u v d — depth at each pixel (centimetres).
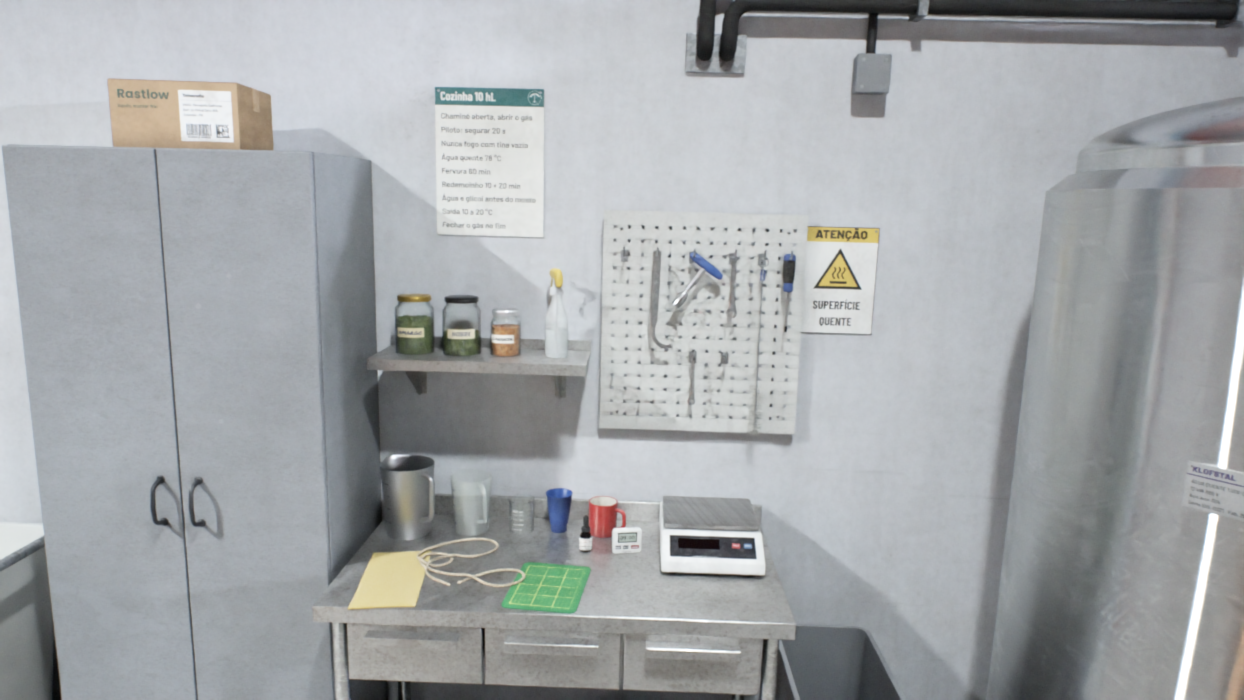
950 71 217.3
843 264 226.9
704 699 252.6
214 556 203.0
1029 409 180.7
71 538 203.3
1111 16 208.0
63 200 188.1
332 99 223.3
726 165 223.4
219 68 222.7
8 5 221.4
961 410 233.8
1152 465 145.4
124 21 221.2
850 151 221.8
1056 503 166.8
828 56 217.6
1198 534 139.8
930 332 230.0
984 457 236.1
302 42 220.9
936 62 217.0
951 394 233.0
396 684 254.7
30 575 233.2
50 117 226.4
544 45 219.2
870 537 241.5
